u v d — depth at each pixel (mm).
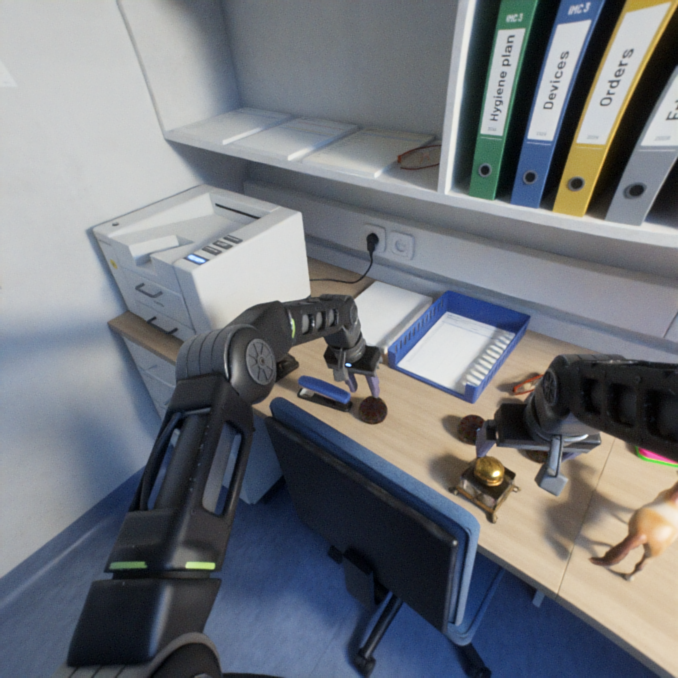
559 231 1159
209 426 447
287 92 1429
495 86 799
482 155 870
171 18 1321
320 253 1697
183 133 1354
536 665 1380
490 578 1107
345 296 813
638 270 1105
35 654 1495
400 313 1397
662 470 973
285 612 1497
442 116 1180
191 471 421
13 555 1561
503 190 941
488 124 835
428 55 1127
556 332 1291
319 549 1643
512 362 1237
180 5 1331
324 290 1560
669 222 787
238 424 480
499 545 862
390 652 1403
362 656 1356
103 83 1257
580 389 418
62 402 1470
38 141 1191
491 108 819
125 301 1450
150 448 1831
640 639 762
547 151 803
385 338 1308
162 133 1413
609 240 1105
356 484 746
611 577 820
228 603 1528
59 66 1185
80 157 1265
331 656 1403
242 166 1691
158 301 1295
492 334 1318
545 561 839
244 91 1531
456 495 942
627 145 882
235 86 1532
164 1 1299
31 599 1604
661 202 845
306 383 1131
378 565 932
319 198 1555
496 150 850
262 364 518
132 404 1682
